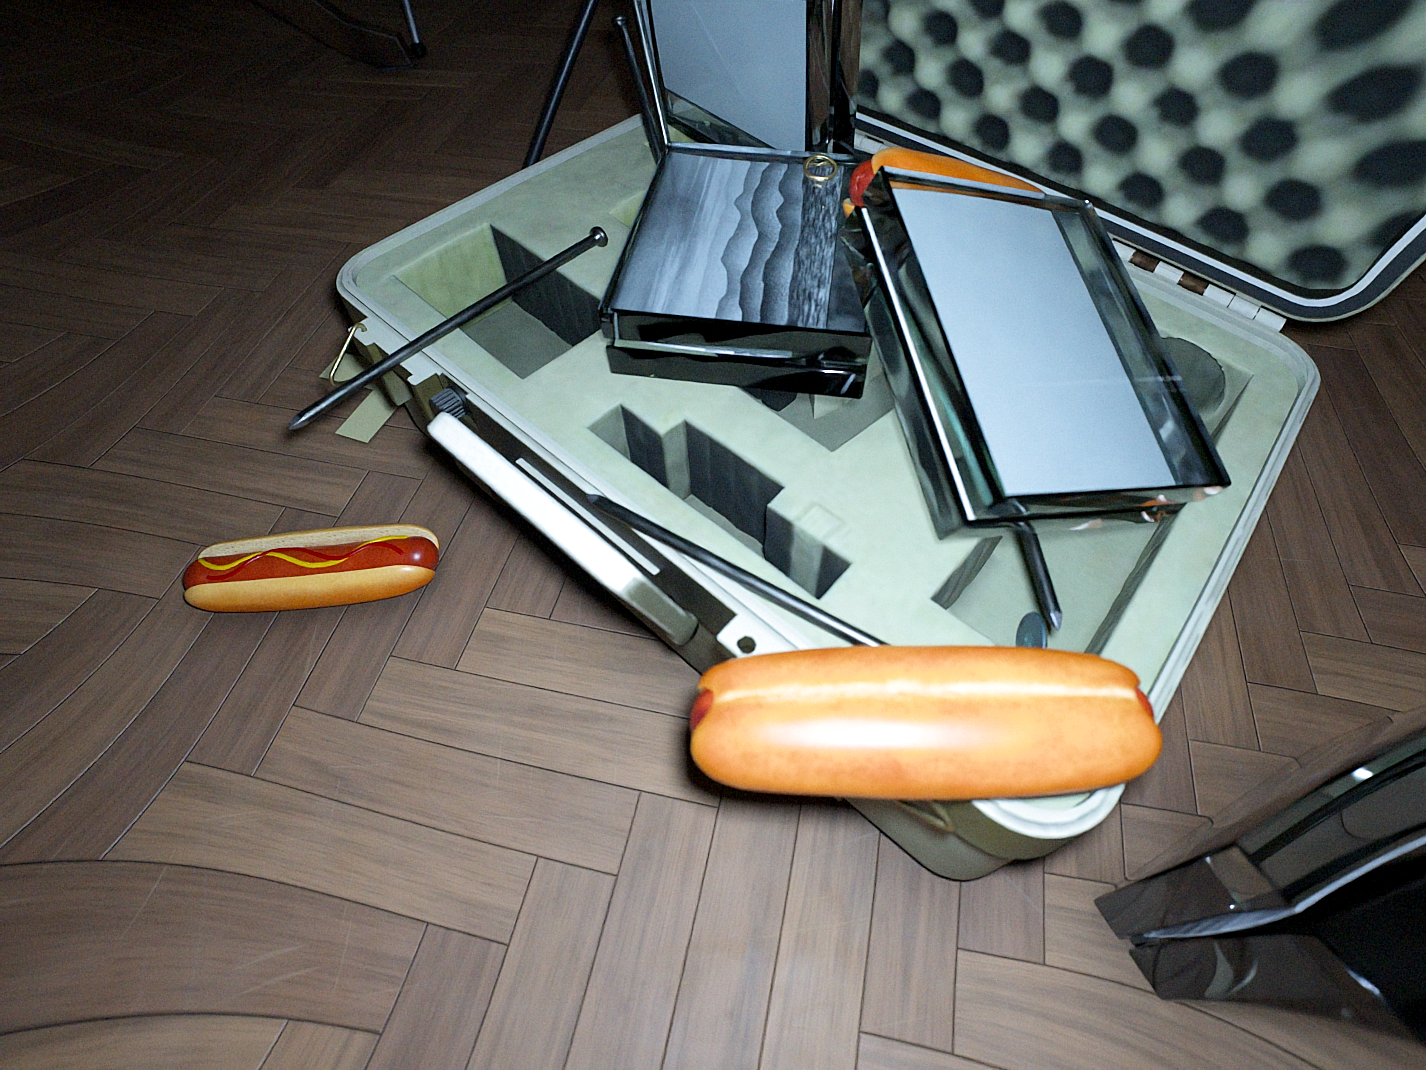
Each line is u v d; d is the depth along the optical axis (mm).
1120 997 310
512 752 377
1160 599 289
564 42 947
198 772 366
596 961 318
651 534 294
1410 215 344
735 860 346
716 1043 299
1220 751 377
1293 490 488
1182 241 407
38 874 345
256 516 468
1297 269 384
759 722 222
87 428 515
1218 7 352
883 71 481
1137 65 383
